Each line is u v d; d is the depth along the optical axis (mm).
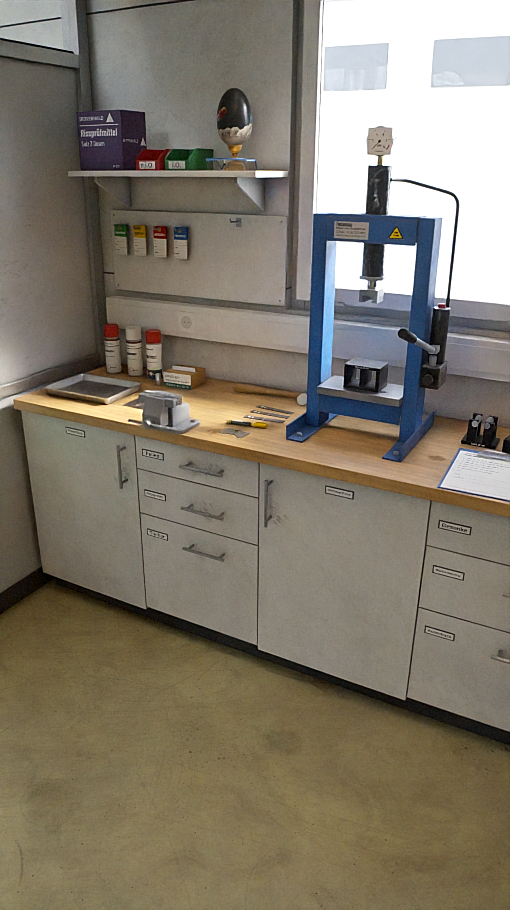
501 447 2188
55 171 2641
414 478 1964
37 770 2090
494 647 2018
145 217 2760
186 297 2817
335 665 2337
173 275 2792
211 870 1790
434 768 2109
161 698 2391
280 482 2185
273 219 2501
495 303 2240
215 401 2599
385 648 2211
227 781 2063
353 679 2320
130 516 2567
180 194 2666
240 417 2435
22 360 2686
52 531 2821
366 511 2070
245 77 2382
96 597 2942
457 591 2014
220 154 2529
